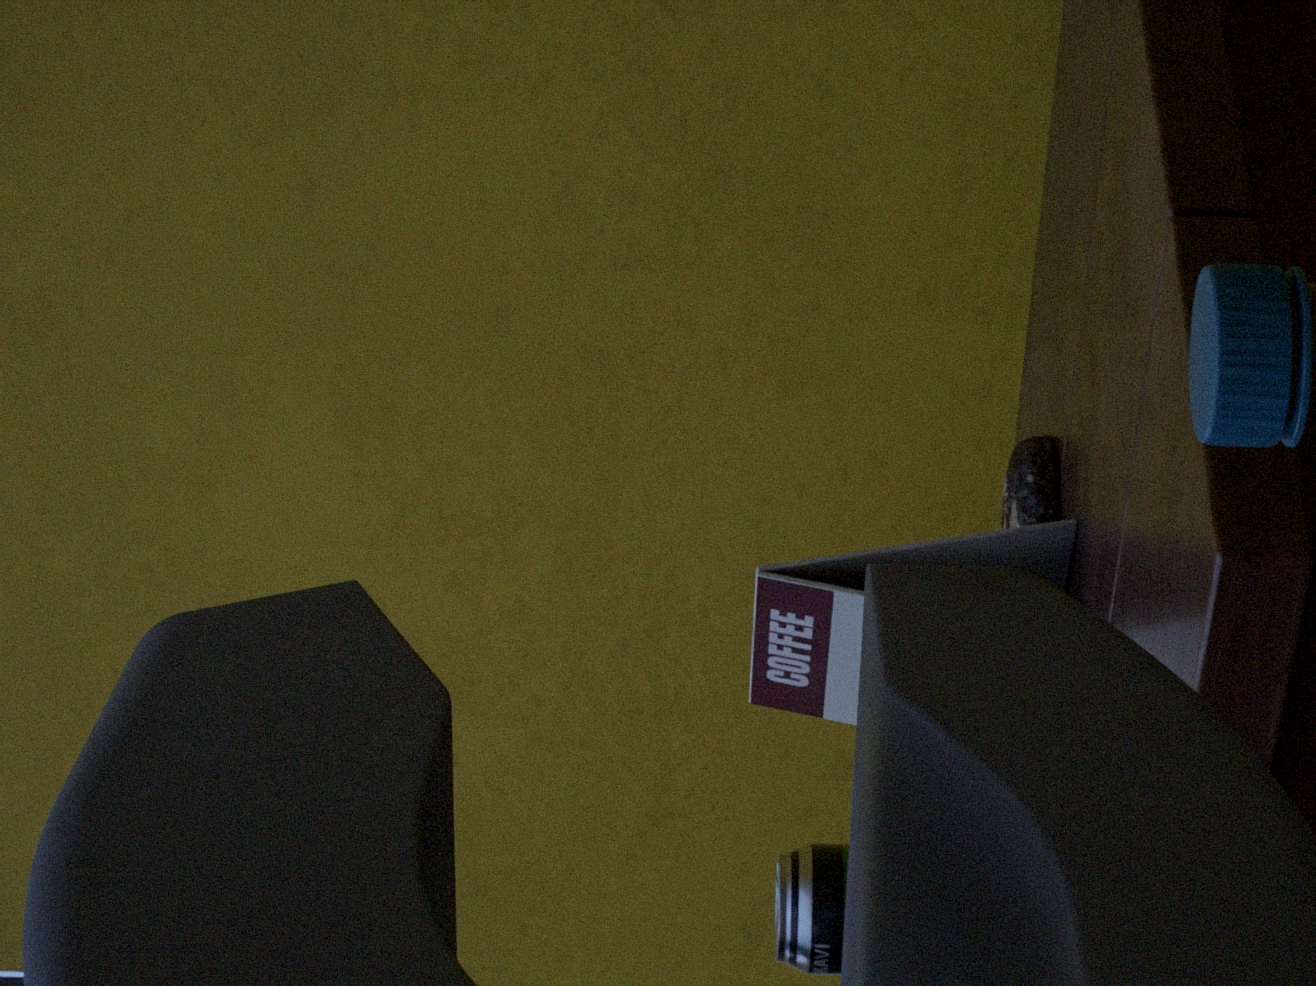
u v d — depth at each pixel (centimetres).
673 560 185.3
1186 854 20.6
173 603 188.4
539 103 163.9
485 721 194.6
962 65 161.8
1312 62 135.9
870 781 24.1
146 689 23.0
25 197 168.5
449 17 160.5
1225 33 137.2
